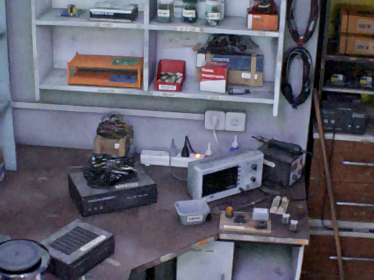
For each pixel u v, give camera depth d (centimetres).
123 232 237.8
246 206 255.7
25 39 281.3
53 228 238.3
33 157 289.9
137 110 287.3
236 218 243.1
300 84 275.9
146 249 228.4
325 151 284.1
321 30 291.4
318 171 264.7
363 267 312.2
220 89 260.6
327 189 287.1
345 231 304.7
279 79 253.1
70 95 289.8
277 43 256.4
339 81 301.6
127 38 275.6
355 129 284.2
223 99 259.3
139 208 253.5
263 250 282.0
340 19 280.0
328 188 286.3
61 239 217.7
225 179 258.3
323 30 283.1
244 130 287.4
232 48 266.8
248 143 289.7
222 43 270.0
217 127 283.4
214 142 291.3
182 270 253.4
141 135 293.9
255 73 267.5
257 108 282.6
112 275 213.9
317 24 264.5
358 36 282.2
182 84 267.3
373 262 310.4
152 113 287.1
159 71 271.3
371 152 287.0
